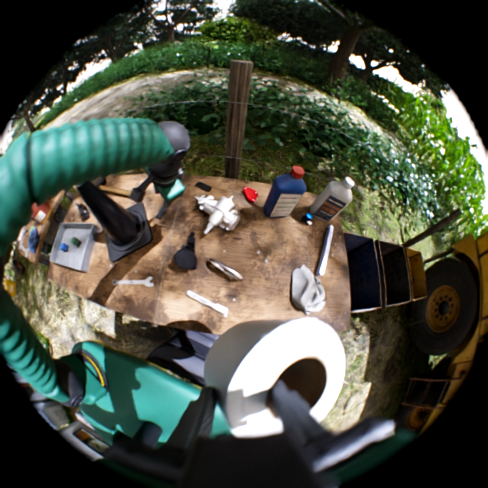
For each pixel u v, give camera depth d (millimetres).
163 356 453
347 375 1080
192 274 515
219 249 556
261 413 87
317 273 552
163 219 574
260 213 628
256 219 616
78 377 122
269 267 552
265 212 607
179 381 241
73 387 87
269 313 495
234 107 461
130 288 467
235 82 363
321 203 568
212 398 92
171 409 193
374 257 942
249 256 559
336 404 935
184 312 467
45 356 58
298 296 497
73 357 167
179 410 196
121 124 104
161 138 159
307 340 132
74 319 966
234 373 101
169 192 316
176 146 193
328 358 131
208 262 536
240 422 79
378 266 947
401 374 997
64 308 969
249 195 637
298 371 164
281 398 80
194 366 460
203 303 473
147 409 180
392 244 1006
